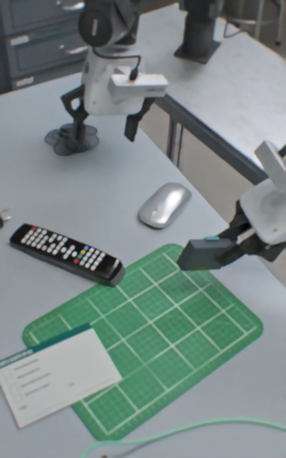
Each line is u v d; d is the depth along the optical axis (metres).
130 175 1.121
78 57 2.215
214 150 1.216
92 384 0.825
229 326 0.899
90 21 0.875
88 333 0.880
